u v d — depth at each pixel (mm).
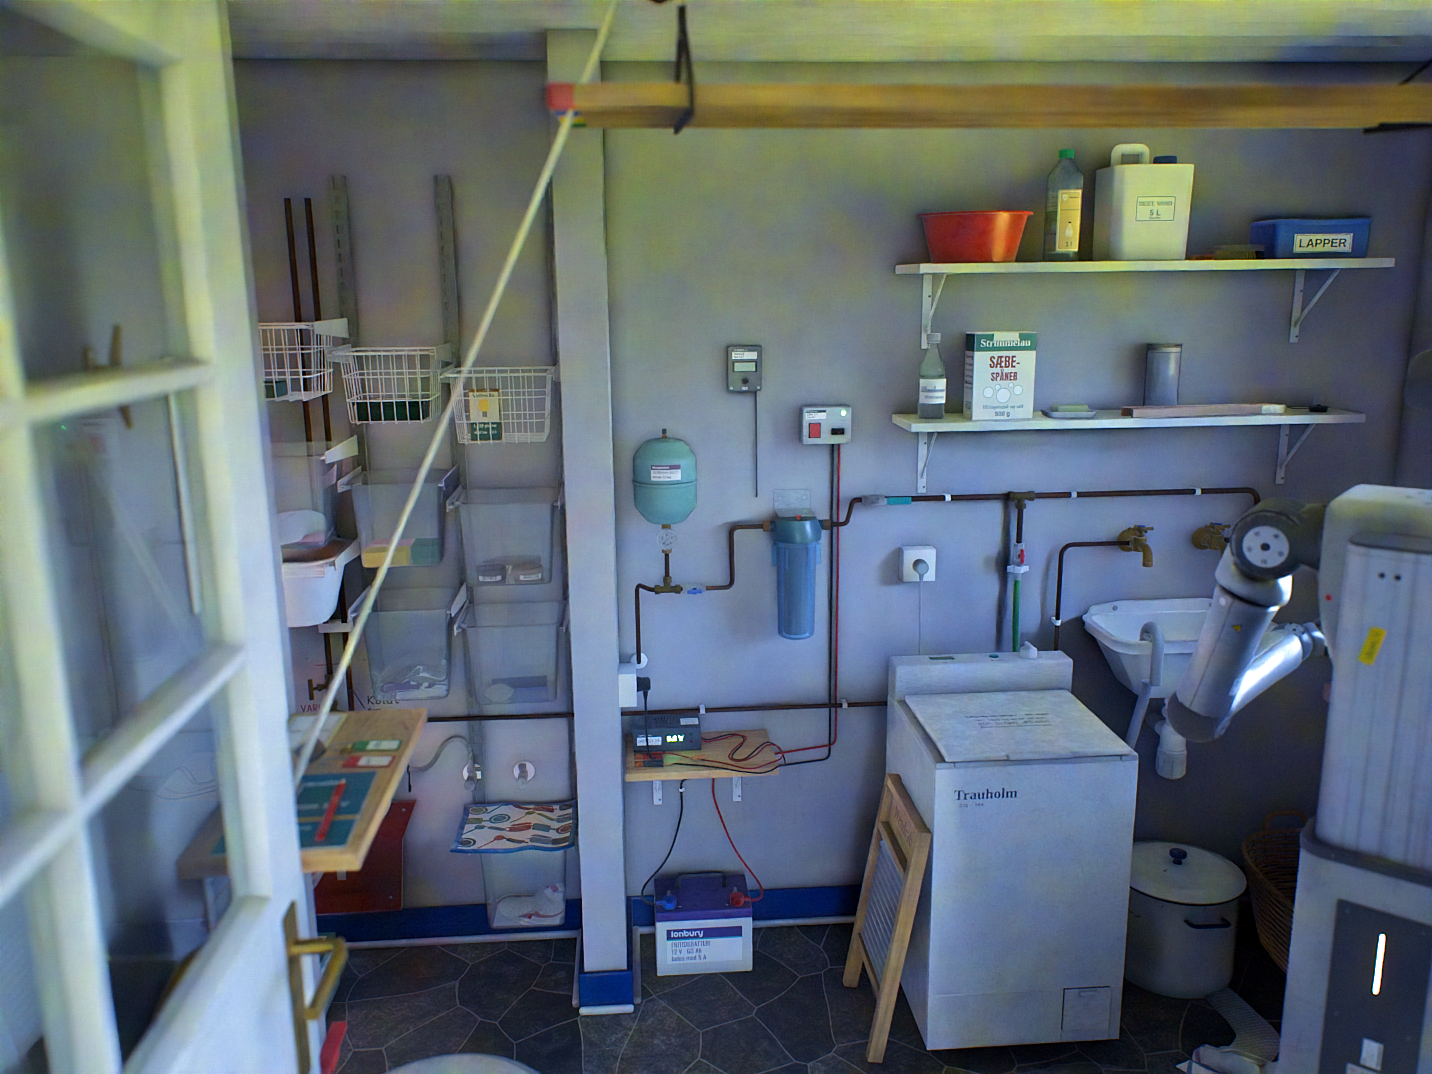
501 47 2485
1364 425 2980
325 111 2620
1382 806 1551
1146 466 2958
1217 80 2761
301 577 2533
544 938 3079
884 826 2731
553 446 2826
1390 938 1558
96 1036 802
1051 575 3002
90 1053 803
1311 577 3061
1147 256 2647
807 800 3087
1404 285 2907
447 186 2659
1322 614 1667
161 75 992
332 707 2885
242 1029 1076
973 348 2706
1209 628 1867
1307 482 3002
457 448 2791
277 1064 1176
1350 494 1664
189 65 1010
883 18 2249
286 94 2606
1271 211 2840
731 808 3074
